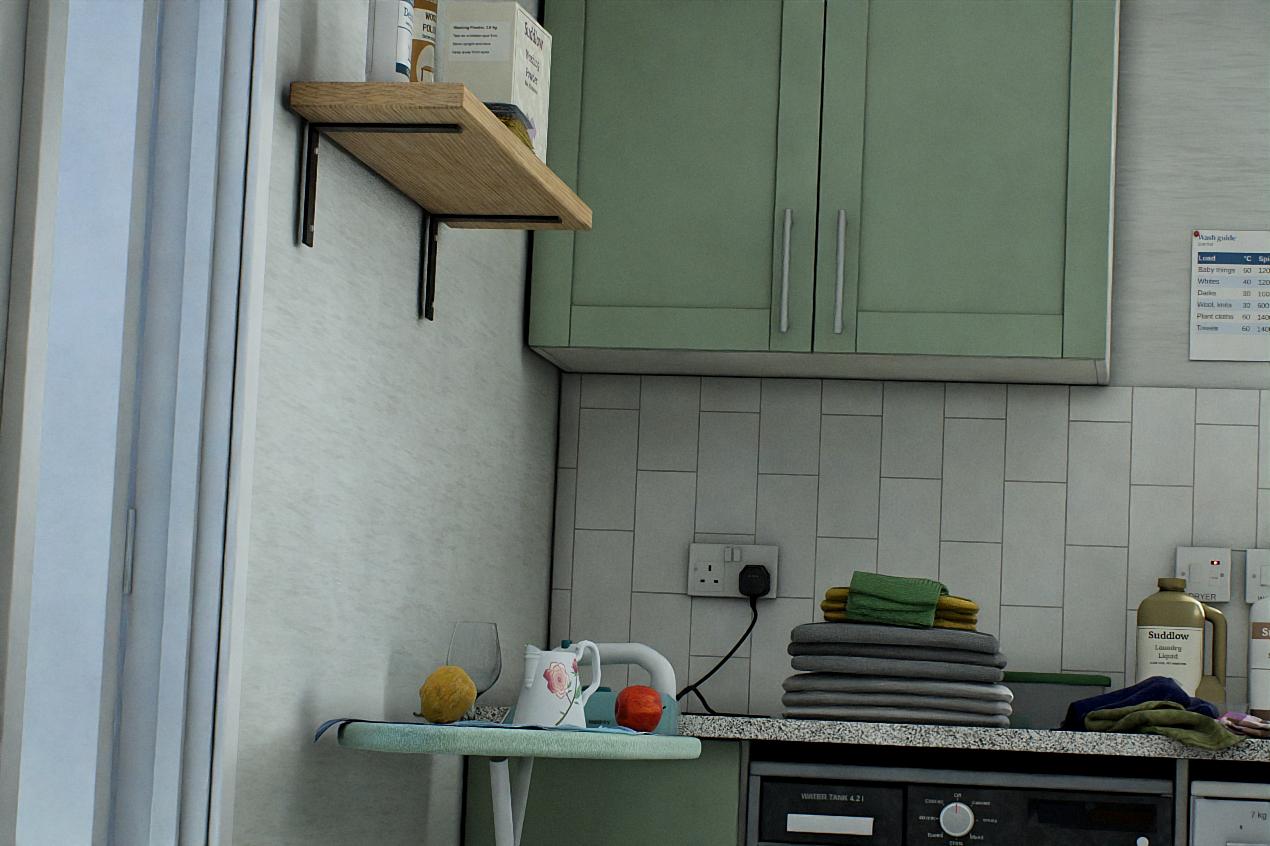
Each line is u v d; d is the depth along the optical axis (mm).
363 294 3784
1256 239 4876
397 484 3979
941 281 4633
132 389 3257
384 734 3259
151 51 3290
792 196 4679
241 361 3259
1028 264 4614
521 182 3808
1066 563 4864
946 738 4257
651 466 4991
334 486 3674
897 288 4643
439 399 4199
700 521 4968
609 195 4732
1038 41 4648
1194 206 4901
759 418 4970
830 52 4693
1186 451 4852
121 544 3236
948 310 4626
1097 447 4876
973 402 4916
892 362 4717
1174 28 4937
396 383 3960
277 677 3455
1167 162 4915
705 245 4699
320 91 3397
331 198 3627
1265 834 4204
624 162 4734
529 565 4835
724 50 4727
